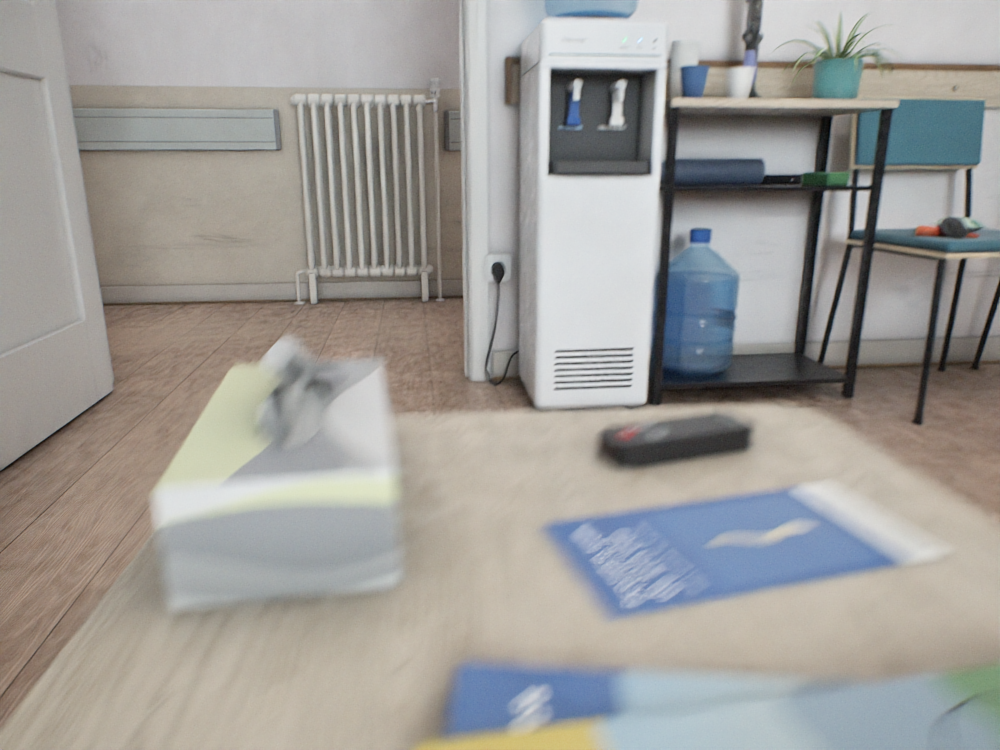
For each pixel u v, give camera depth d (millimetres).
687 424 567
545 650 331
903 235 1920
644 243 1837
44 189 1805
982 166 2259
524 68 1916
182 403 2039
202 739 279
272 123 3372
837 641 337
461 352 2600
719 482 507
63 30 3190
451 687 307
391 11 3319
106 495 1463
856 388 2165
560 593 375
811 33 2090
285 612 359
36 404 1714
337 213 3490
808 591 376
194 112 3322
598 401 1940
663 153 2136
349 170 3487
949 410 1967
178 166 3395
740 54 2084
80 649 332
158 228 3459
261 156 3424
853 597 371
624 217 1813
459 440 587
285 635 342
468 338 2267
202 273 3539
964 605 364
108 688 307
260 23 3271
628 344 1906
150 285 3527
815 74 1934
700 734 262
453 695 284
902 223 2281
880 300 2344
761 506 467
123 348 2668
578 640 338
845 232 2267
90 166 3351
